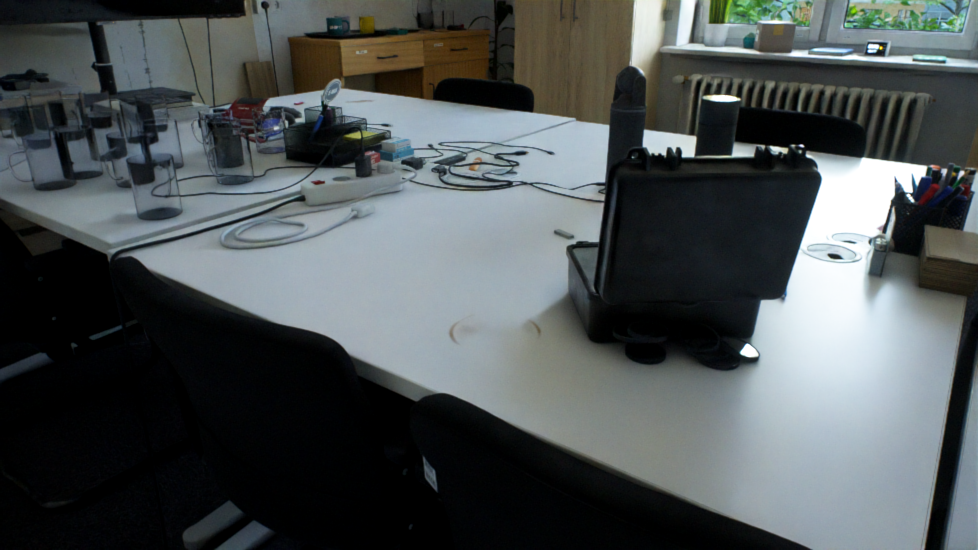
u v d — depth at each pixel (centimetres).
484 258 112.8
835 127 193.2
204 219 129.2
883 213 141.4
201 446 121.7
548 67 411.4
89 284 170.6
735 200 71.7
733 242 74.8
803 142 199.5
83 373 219.0
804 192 71.7
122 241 117.3
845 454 66.2
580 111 407.3
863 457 65.8
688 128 399.7
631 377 79.0
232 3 287.7
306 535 97.0
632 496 49.9
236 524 158.5
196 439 121.3
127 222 126.1
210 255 113.3
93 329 156.7
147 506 163.7
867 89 341.5
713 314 85.3
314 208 134.9
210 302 99.5
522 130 215.7
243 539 149.2
